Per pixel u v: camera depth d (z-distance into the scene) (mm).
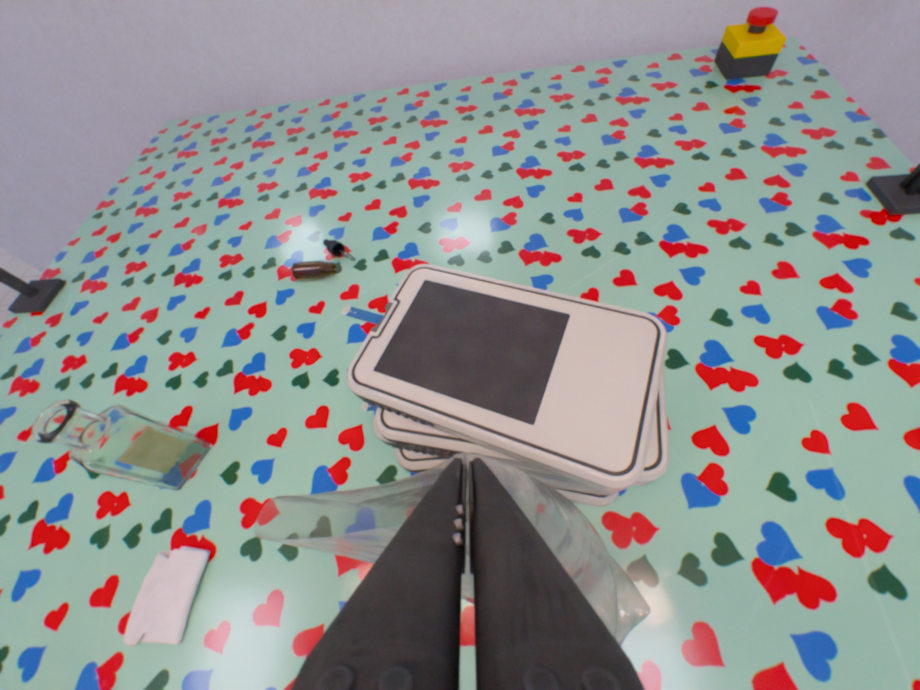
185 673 304
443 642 55
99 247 634
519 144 609
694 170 521
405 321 263
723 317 399
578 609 59
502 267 480
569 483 291
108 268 600
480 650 58
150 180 725
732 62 598
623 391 214
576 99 654
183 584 329
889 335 363
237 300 519
